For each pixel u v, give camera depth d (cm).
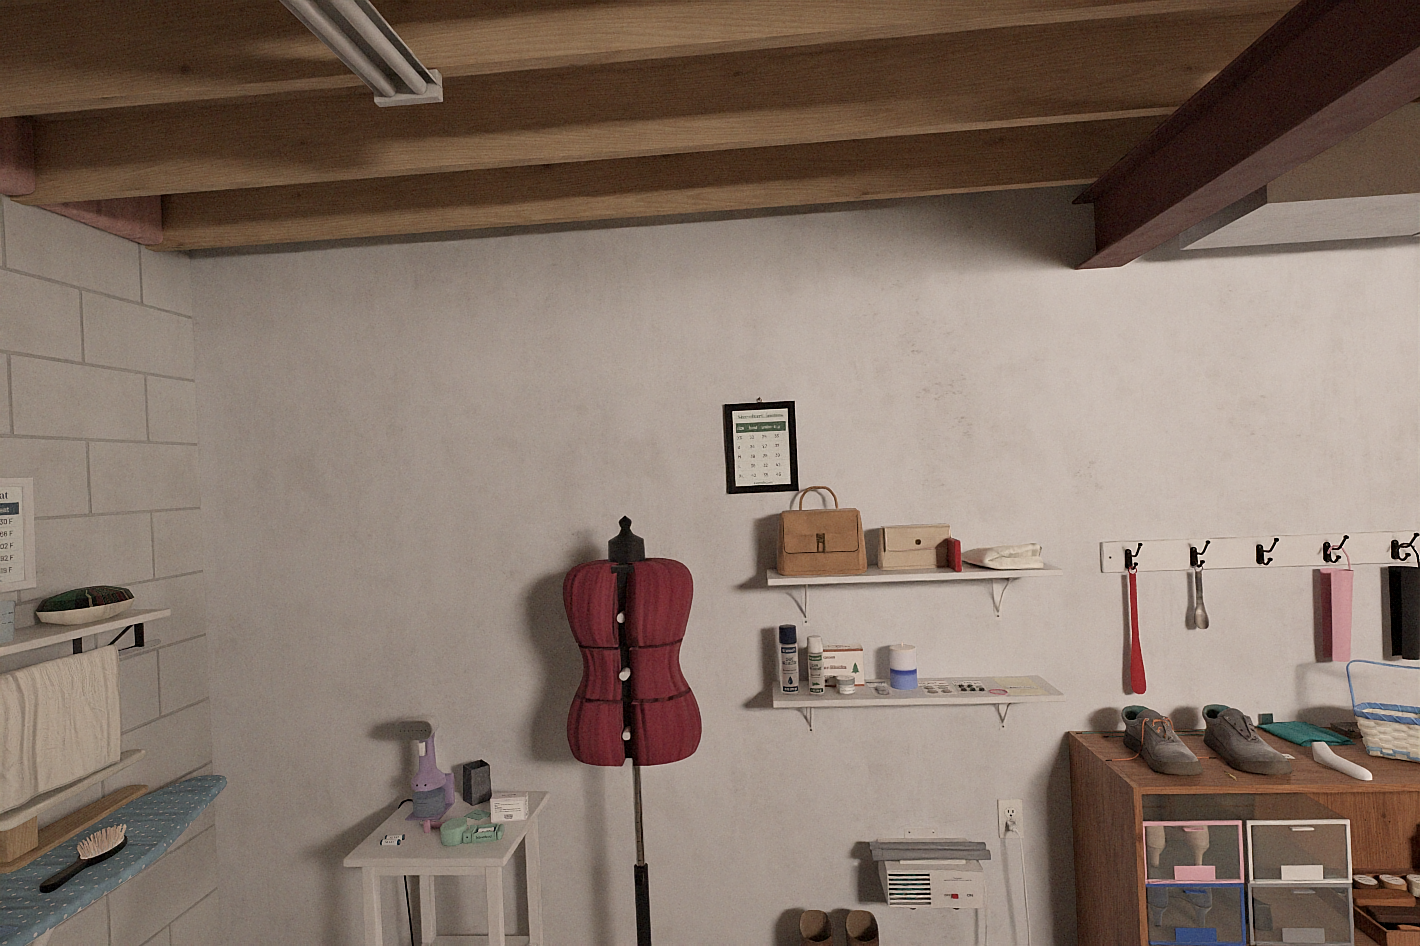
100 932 201.1
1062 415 222.3
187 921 230.5
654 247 231.8
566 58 134.2
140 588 218.9
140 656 217.8
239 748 243.1
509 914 236.1
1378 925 181.4
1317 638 216.9
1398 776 180.9
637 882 198.5
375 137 178.1
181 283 239.8
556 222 219.6
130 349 219.2
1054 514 222.6
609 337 233.0
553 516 234.6
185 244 225.0
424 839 201.6
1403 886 196.5
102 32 140.1
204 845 238.7
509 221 217.2
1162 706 220.3
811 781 228.5
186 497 237.8
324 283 240.3
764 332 229.2
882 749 226.8
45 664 170.1
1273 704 217.9
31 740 164.4
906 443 226.0
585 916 234.2
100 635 205.2
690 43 131.4
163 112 182.3
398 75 135.7
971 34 165.5
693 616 231.2
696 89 172.0
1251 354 218.1
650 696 192.1
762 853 229.8
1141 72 164.3
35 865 159.3
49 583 191.4
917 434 225.7
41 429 191.1
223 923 243.7
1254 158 142.6
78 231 204.1
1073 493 222.2
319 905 241.1
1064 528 222.4
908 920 226.3
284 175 179.9
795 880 229.0
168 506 230.5
